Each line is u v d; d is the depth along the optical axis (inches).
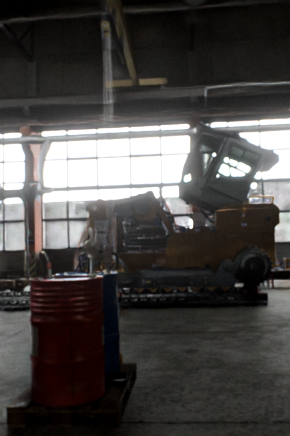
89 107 628.52
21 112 675.83
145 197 433.45
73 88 671.40
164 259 381.70
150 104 659.66
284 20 651.09
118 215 402.91
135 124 659.55
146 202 400.84
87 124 661.16
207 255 374.92
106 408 123.42
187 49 660.51
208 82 654.48
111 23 400.32
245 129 590.23
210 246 391.92
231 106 649.20
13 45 684.18
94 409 124.01
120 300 376.07
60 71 674.95
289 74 645.16
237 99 649.14
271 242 387.76
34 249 628.39
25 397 133.34
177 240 394.81
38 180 654.11
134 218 421.09
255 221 365.91
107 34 376.25
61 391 124.92
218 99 651.52
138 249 410.53
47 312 126.94
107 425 123.09
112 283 157.32
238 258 372.66
